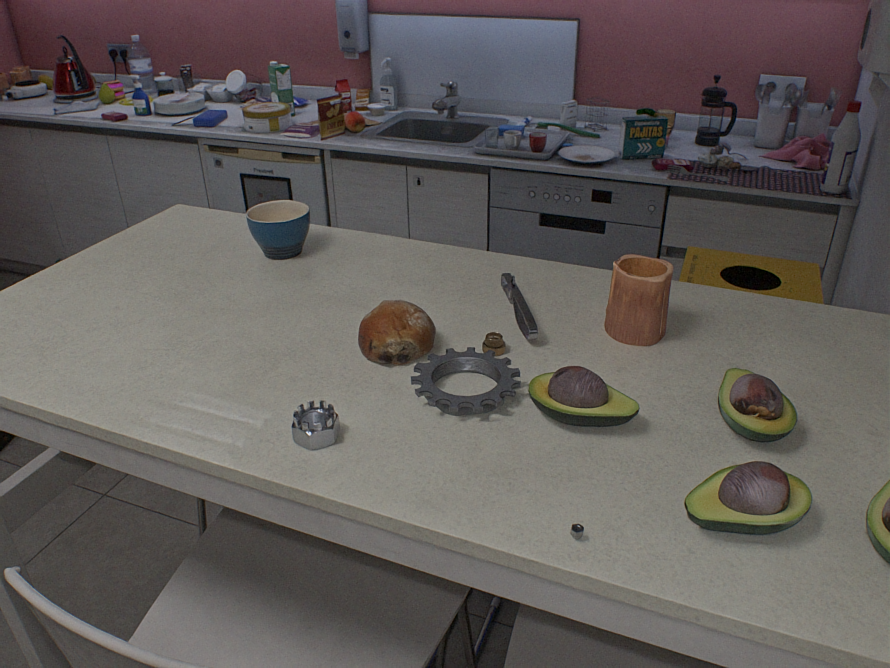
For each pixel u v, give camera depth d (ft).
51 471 4.022
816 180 7.340
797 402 2.740
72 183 10.775
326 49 10.359
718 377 2.896
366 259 3.932
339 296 3.556
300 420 2.568
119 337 3.238
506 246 8.568
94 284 3.716
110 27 11.558
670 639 2.045
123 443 2.654
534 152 8.164
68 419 2.728
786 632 1.861
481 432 2.612
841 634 1.850
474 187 8.366
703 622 1.952
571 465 2.449
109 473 7.923
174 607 3.515
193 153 9.649
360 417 2.700
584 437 2.579
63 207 11.097
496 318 3.342
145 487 7.723
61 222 11.276
